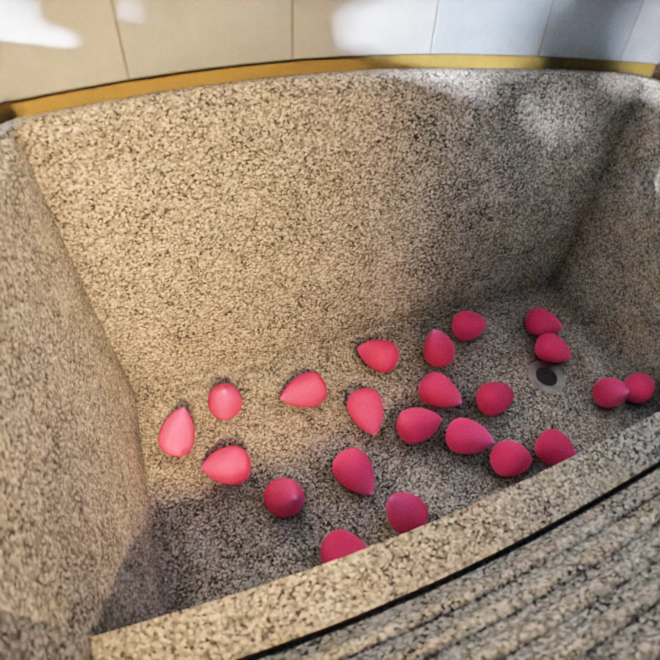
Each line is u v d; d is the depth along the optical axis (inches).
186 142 14.31
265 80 14.31
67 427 11.29
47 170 12.99
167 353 21.18
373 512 18.92
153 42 12.78
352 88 15.08
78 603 8.60
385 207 19.74
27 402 9.16
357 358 24.63
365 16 14.59
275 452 20.64
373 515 18.82
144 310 18.79
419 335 25.97
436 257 23.44
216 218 16.98
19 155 11.66
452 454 20.95
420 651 8.03
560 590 8.82
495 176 20.68
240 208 17.08
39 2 10.73
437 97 16.48
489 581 9.49
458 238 22.98
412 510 17.19
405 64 16.81
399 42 15.74
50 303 12.26
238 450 18.91
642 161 20.89
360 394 21.03
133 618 11.58
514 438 21.62
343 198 18.57
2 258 9.41
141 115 13.06
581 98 18.84
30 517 7.81
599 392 22.35
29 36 11.22
